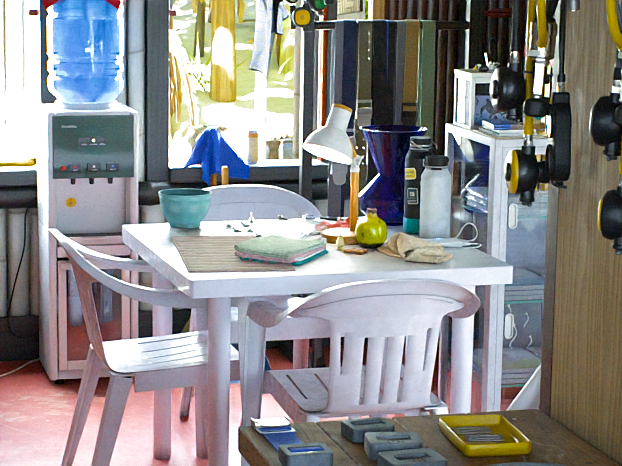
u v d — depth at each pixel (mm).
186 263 4984
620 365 2869
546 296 3149
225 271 4892
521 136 5315
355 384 4667
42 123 6477
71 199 6522
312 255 5107
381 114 6777
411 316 4631
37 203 6748
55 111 6373
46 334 6564
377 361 4654
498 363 5404
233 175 6907
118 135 6416
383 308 4591
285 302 6057
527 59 2919
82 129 6379
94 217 6556
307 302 4561
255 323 4985
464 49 7149
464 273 5005
